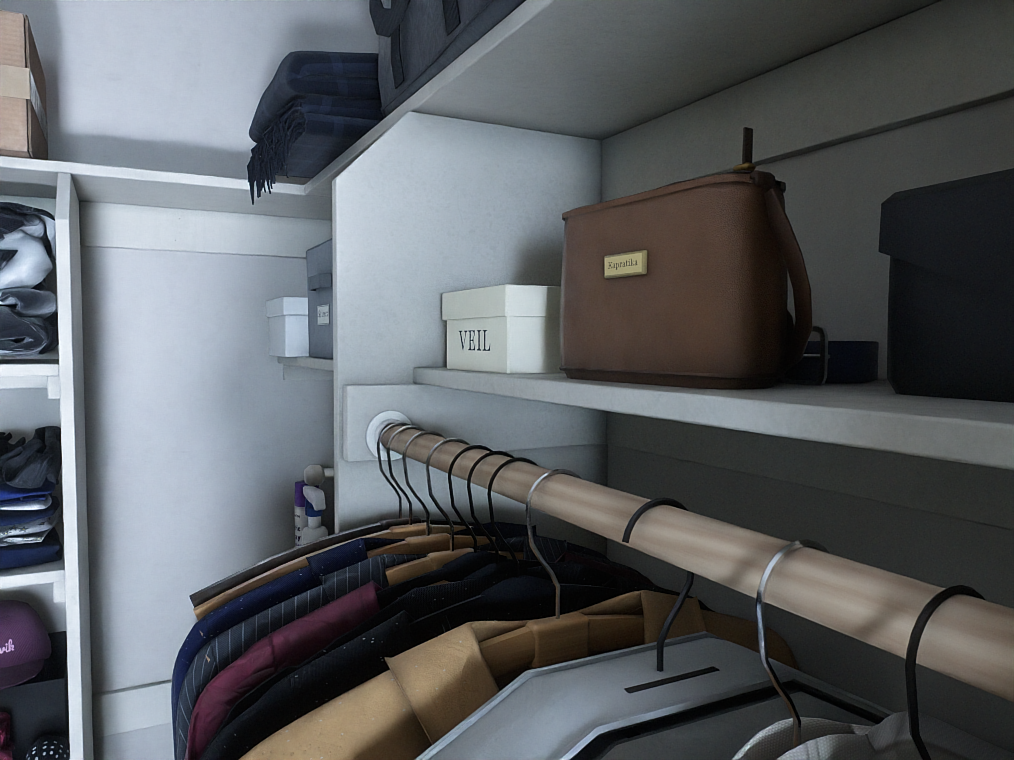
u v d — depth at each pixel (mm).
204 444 1654
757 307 516
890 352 482
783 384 587
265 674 596
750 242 510
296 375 1719
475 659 510
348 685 543
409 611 613
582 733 391
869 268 692
